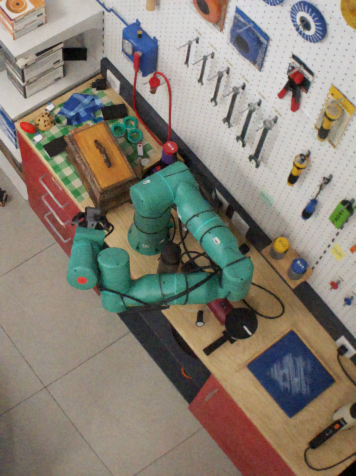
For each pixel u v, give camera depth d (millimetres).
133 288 2348
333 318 2523
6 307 3597
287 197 2419
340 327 2504
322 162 2123
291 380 2493
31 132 3021
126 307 2355
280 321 2626
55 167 2965
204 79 2492
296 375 2502
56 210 3276
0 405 3343
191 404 3107
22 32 2804
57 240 3611
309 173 2219
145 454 3214
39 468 3184
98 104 3113
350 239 2197
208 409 2901
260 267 2738
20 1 2755
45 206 3426
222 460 3186
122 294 2317
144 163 2959
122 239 2807
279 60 2045
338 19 1721
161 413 3316
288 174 2336
